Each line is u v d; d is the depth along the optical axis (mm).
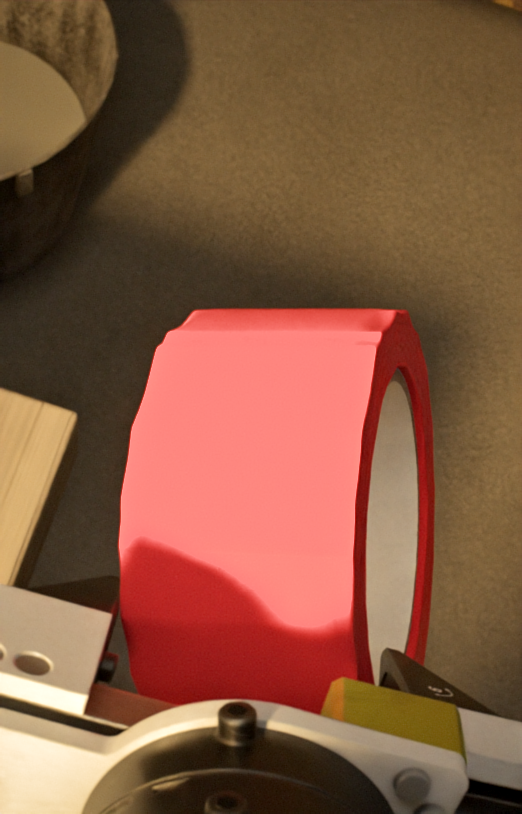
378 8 1944
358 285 1716
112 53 1459
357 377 284
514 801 233
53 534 1494
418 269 1743
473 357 1697
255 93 1829
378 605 354
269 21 1894
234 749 195
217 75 1832
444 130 1858
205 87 1819
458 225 1787
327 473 271
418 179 1810
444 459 1624
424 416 355
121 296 1647
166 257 1684
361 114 1845
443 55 1923
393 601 354
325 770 197
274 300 1683
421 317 1711
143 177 1733
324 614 268
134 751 202
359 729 206
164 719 204
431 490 370
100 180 1720
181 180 1741
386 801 205
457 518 1592
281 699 279
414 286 1730
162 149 1759
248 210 1738
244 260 1702
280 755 195
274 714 202
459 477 1617
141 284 1660
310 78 1859
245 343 296
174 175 1743
